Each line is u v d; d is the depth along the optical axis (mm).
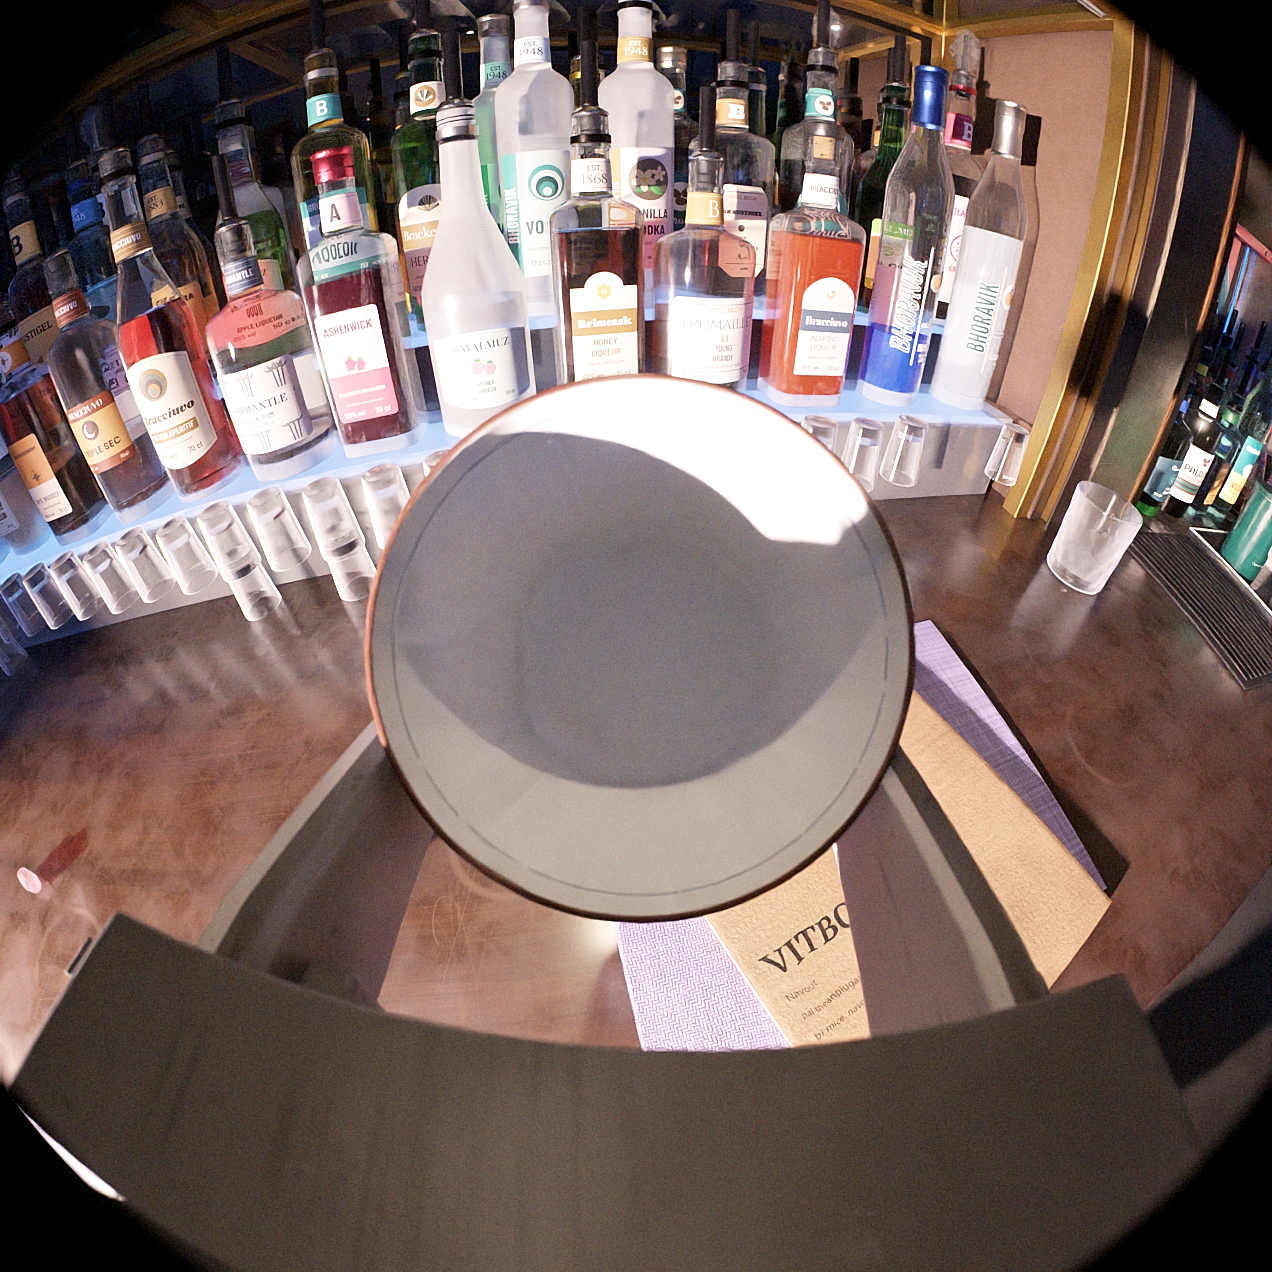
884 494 536
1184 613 410
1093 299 339
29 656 371
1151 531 538
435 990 215
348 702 347
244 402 327
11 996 139
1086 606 417
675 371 417
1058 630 393
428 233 357
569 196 371
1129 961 192
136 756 298
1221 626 389
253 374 315
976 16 265
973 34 291
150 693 344
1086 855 245
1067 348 390
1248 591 420
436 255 342
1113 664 361
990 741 315
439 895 253
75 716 319
